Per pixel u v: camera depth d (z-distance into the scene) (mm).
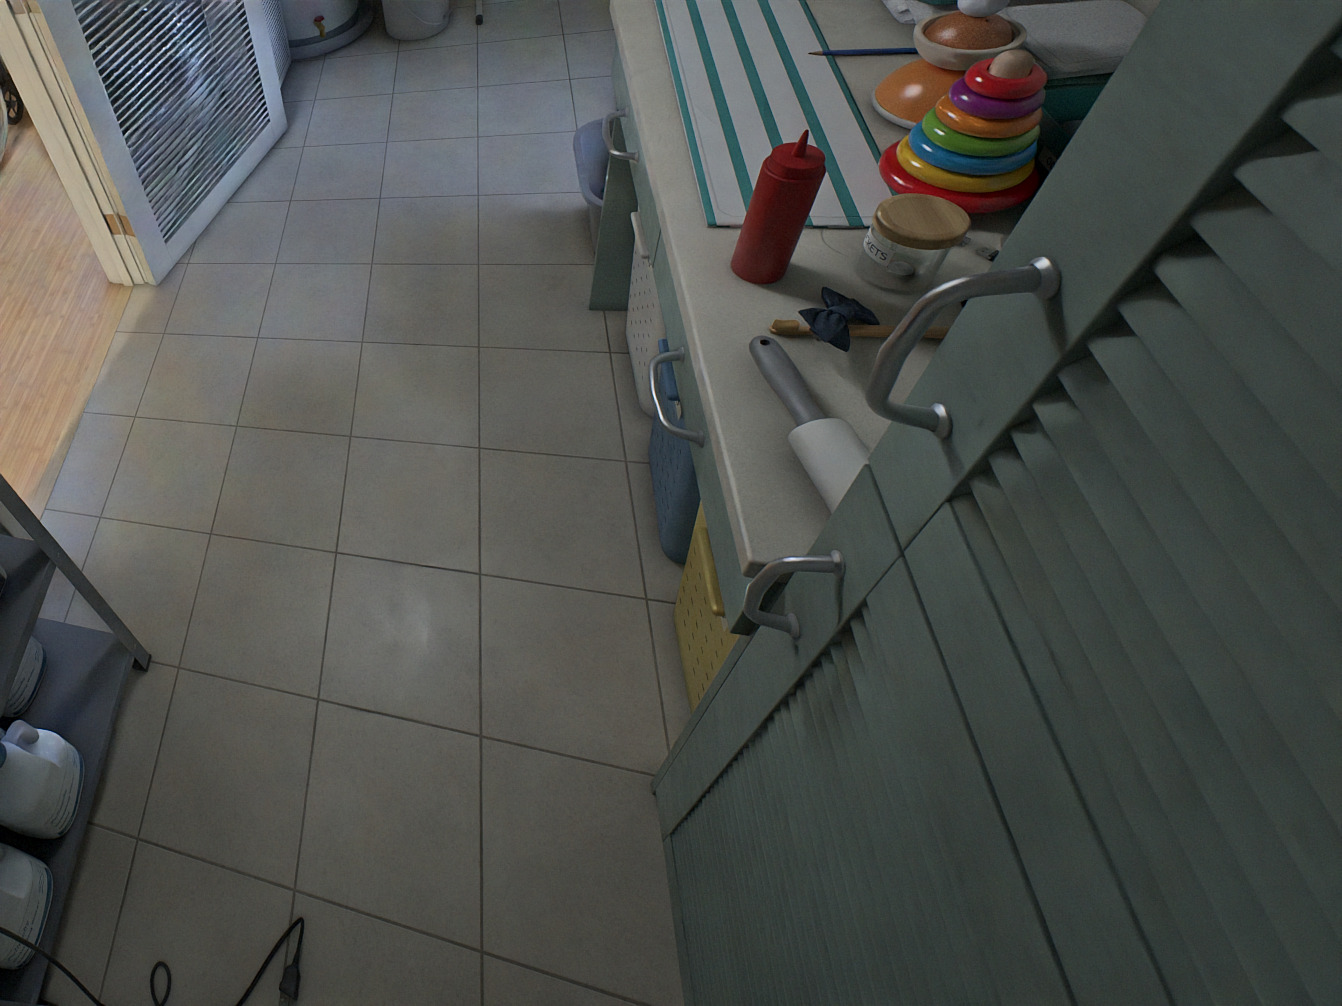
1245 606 283
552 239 2187
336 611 1627
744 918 813
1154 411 318
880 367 436
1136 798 328
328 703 1508
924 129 885
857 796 575
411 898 1270
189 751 1516
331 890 1305
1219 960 292
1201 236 295
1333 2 247
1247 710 282
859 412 771
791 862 689
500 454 1774
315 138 2847
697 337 879
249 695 1558
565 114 2553
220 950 1290
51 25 1877
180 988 1270
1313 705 261
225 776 1468
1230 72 280
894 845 519
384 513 1751
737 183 1016
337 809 1383
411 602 1598
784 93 1109
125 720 1590
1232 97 280
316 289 2304
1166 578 315
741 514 735
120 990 1289
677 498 1373
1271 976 272
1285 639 265
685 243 975
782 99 1101
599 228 1802
